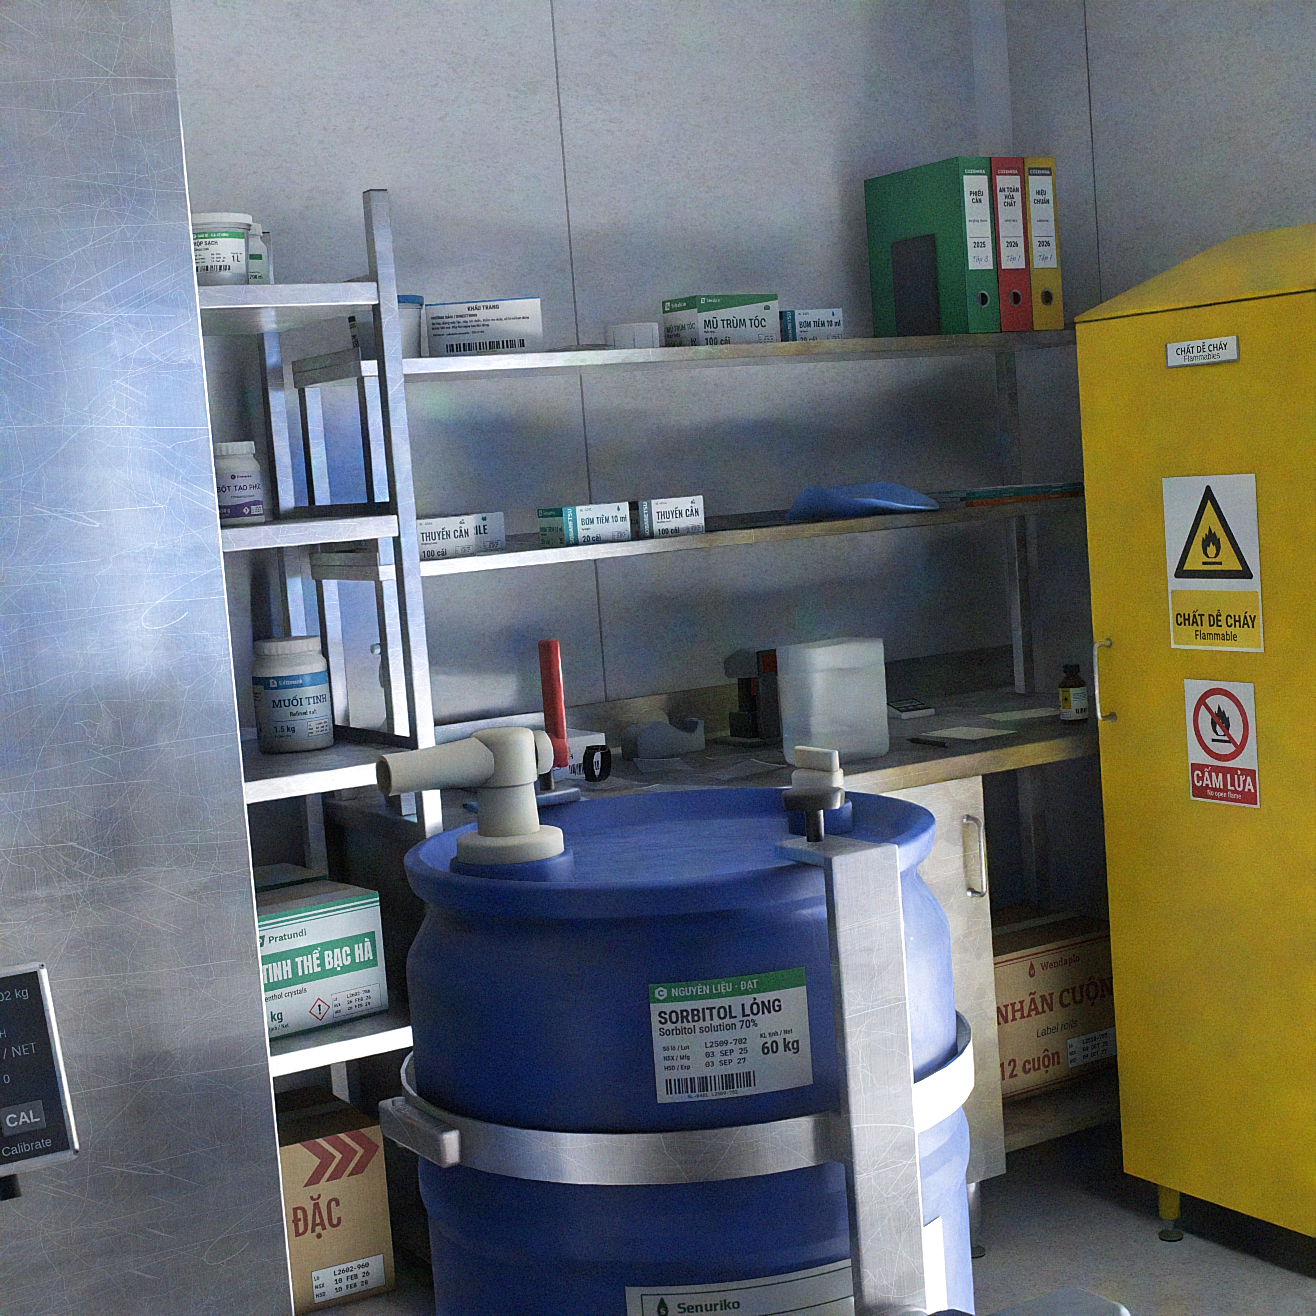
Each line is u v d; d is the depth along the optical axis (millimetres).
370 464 3344
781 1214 1336
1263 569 3331
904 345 3872
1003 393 4329
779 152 4144
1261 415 3299
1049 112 4281
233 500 3194
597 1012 1326
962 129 4376
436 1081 1422
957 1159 1442
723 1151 1317
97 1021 1690
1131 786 3637
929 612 4381
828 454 4233
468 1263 1412
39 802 1660
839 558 4257
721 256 4084
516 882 1353
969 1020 3662
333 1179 3316
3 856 1647
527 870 1397
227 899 1742
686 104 4030
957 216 3900
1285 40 3756
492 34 3814
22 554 1645
